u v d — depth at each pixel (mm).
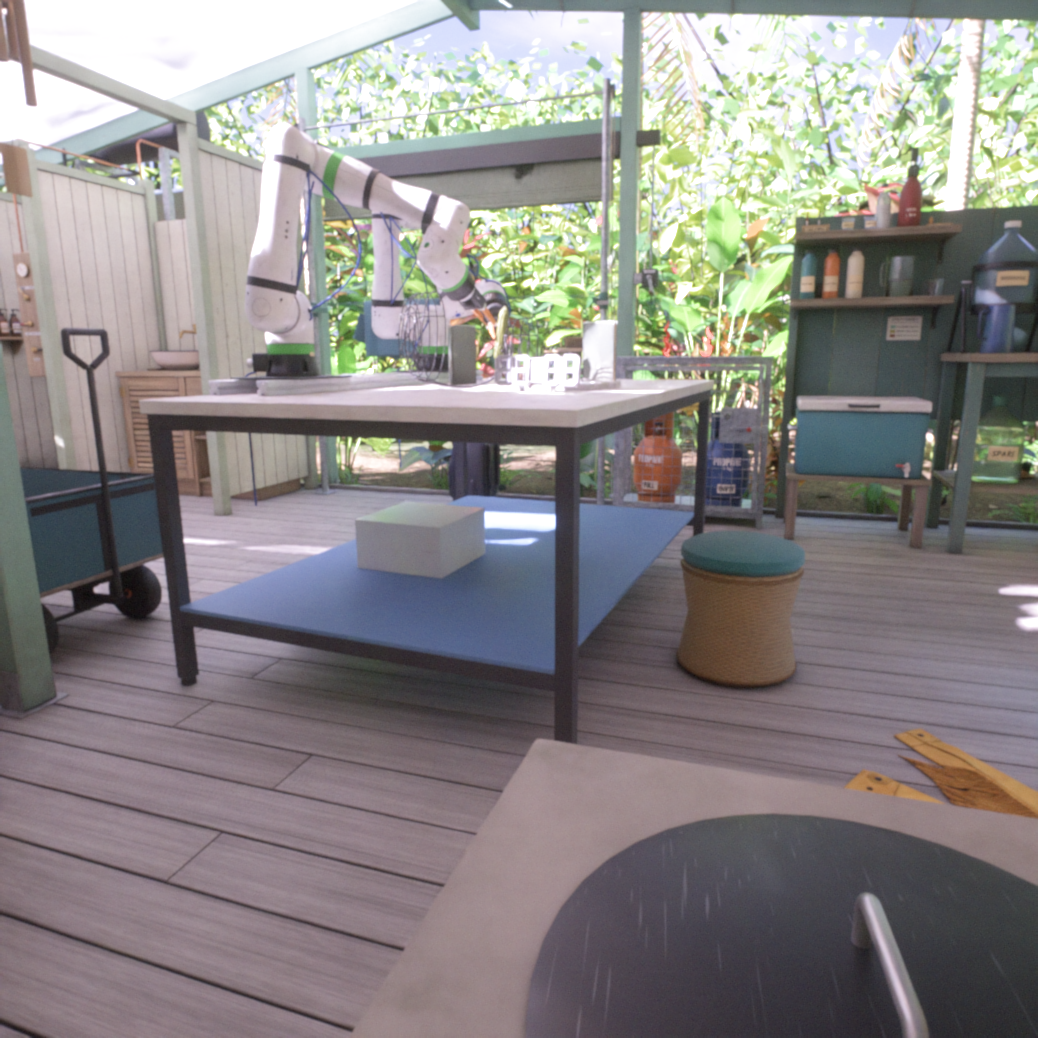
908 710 1846
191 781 1558
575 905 511
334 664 2150
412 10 4208
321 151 2008
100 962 1088
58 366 4372
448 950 481
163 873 1279
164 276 5031
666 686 1993
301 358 2137
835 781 1542
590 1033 410
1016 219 3427
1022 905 501
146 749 1686
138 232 4883
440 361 2904
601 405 1547
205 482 4730
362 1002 1020
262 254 1897
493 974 462
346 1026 985
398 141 4379
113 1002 1020
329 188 1936
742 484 3847
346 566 2323
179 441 5049
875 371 3753
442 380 2825
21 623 1830
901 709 1852
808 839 573
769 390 3623
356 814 1444
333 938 1134
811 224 3708
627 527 2821
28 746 1700
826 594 2743
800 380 3877
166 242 4968
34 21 3711
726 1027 406
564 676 1545
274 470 4596
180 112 3668
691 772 685
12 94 4341
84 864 1301
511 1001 442
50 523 2084
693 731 1754
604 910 503
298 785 1542
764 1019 409
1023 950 459
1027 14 3322
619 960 459
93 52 4051
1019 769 1579
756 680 1959
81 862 1306
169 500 1899
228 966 1081
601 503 4246
